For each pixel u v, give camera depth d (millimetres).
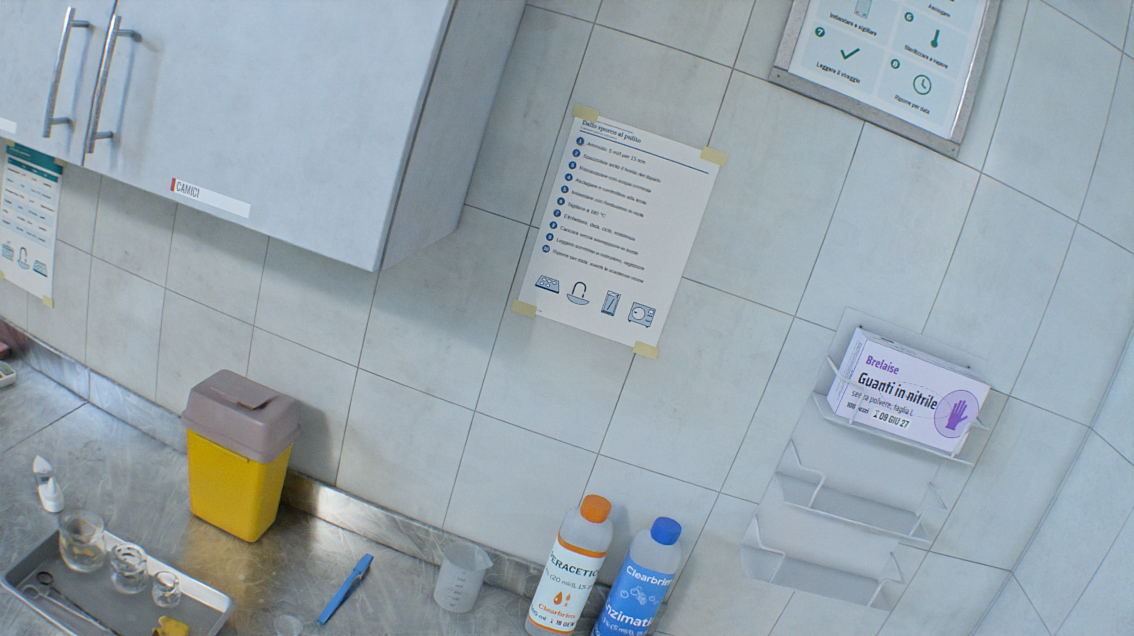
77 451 1062
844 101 938
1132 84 869
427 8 674
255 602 941
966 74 908
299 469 1193
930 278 993
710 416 1083
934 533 1091
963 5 883
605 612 1079
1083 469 991
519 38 979
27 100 748
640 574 1036
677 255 1028
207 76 715
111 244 1135
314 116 714
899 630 1146
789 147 974
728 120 975
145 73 722
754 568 1063
